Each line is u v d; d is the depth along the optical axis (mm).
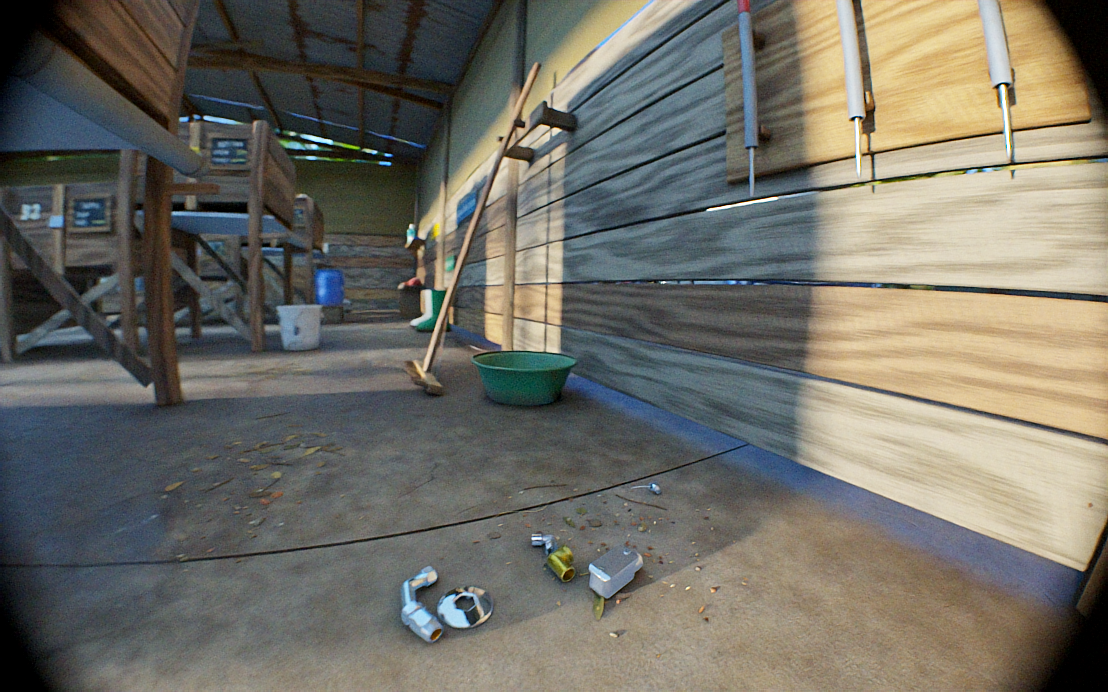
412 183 5629
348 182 5182
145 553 337
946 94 344
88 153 3288
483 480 657
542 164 1558
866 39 422
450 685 265
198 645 245
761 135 606
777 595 364
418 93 3603
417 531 495
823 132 524
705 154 785
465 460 735
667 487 642
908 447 447
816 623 313
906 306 450
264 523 456
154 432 689
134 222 1449
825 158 529
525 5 1670
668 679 273
